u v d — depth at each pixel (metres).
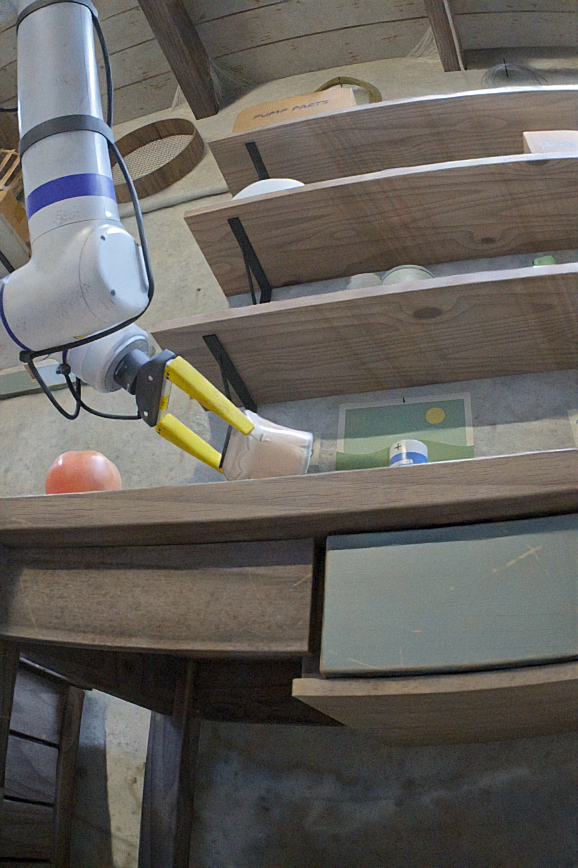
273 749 0.898
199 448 0.791
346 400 1.218
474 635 0.420
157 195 1.840
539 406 1.089
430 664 0.418
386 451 1.128
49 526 0.546
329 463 1.153
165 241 1.683
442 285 0.969
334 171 1.498
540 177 1.117
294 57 2.007
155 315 1.519
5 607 0.557
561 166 1.085
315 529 0.500
